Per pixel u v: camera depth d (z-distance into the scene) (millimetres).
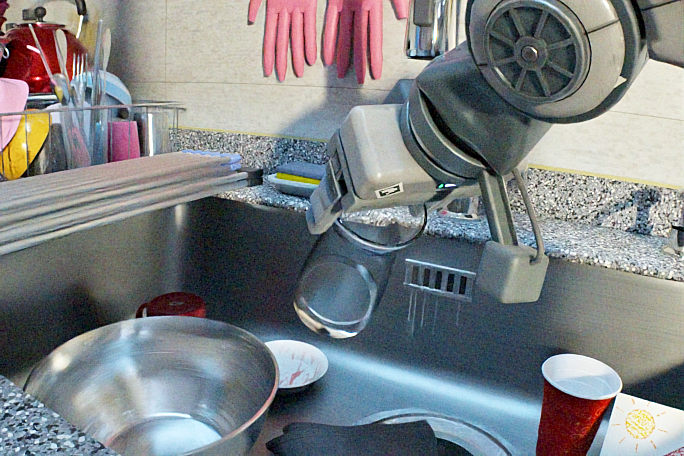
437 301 588
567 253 507
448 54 232
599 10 144
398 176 255
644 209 579
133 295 687
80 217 470
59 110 584
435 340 598
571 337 522
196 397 533
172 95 897
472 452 496
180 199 601
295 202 649
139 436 484
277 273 687
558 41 156
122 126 712
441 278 579
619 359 501
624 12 142
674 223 565
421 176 261
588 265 503
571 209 623
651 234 582
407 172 256
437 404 573
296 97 779
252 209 686
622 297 490
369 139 255
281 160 810
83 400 473
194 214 735
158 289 732
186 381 541
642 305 481
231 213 705
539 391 548
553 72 165
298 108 781
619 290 490
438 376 600
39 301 547
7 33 811
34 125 576
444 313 586
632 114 567
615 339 500
